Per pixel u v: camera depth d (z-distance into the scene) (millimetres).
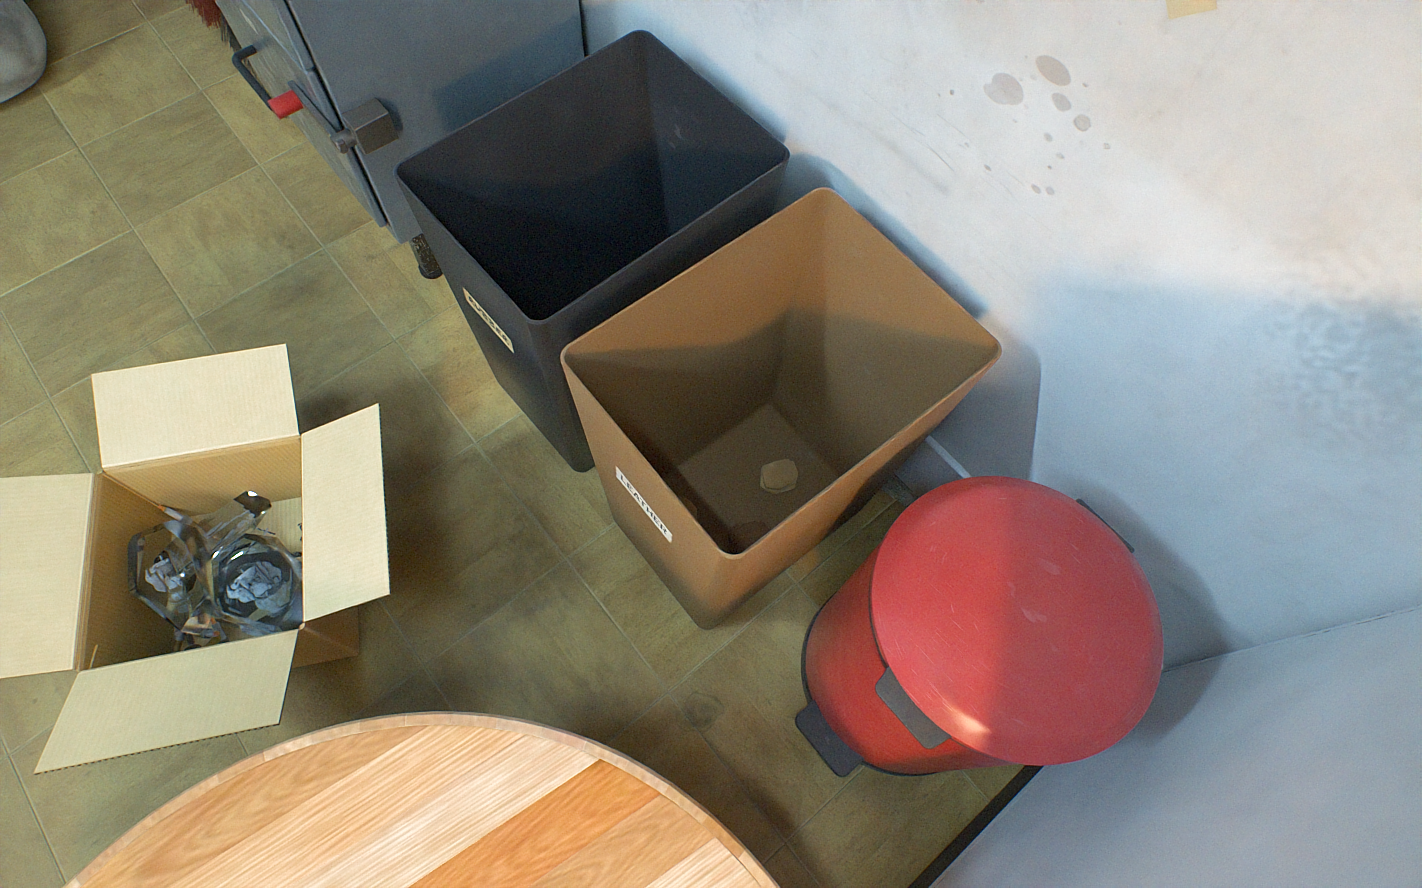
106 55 1570
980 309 872
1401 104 475
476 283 873
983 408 971
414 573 1153
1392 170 497
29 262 1361
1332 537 686
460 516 1191
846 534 1194
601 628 1127
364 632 1116
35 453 1216
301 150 1481
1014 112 691
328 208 1426
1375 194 512
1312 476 667
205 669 891
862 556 1180
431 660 1103
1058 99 651
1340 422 620
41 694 1071
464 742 733
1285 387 640
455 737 735
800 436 1253
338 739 731
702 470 1226
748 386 1171
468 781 719
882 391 1001
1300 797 540
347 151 1010
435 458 1229
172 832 696
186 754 1045
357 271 1371
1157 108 591
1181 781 687
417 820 705
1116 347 753
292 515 1178
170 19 1617
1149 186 632
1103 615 713
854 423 1100
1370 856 446
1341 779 524
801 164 976
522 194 1029
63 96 1522
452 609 1133
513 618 1129
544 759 729
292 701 1076
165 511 1119
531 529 1185
